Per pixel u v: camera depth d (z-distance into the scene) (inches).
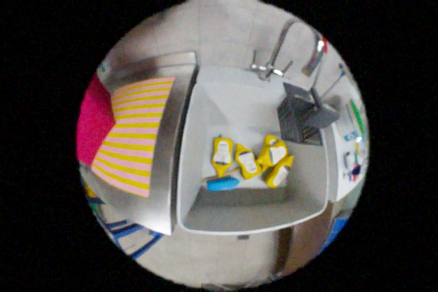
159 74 14.89
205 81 15.57
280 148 22.01
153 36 9.32
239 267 31.37
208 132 26.32
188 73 15.00
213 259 33.09
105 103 10.08
